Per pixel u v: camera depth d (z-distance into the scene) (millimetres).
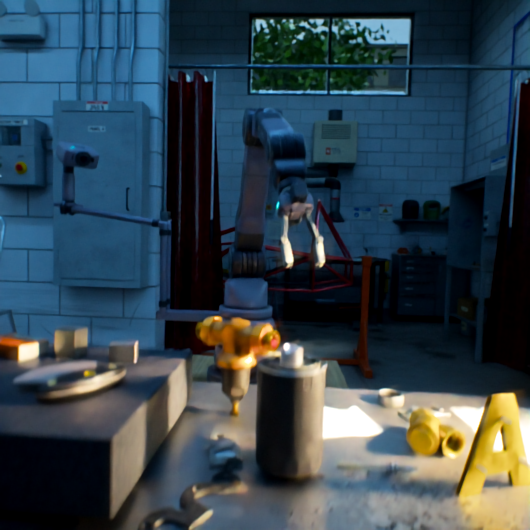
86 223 2570
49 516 409
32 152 2570
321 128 6221
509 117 5088
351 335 5197
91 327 2754
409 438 547
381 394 730
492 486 480
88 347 679
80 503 387
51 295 2750
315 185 5834
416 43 6432
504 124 5271
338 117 6291
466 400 738
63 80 2664
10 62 2678
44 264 2741
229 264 1178
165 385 537
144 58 2625
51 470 386
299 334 5172
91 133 2536
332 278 6716
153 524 394
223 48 6614
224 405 687
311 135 6608
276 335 622
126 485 417
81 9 2606
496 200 4066
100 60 2643
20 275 2756
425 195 6554
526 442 587
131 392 493
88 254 2580
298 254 3685
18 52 2672
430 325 5949
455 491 468
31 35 2597
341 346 4654
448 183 6522
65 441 384
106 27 2628
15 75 2681
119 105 2520
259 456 487
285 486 469
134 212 2548
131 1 2585
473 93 6240
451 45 6403
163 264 1215
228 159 6709
